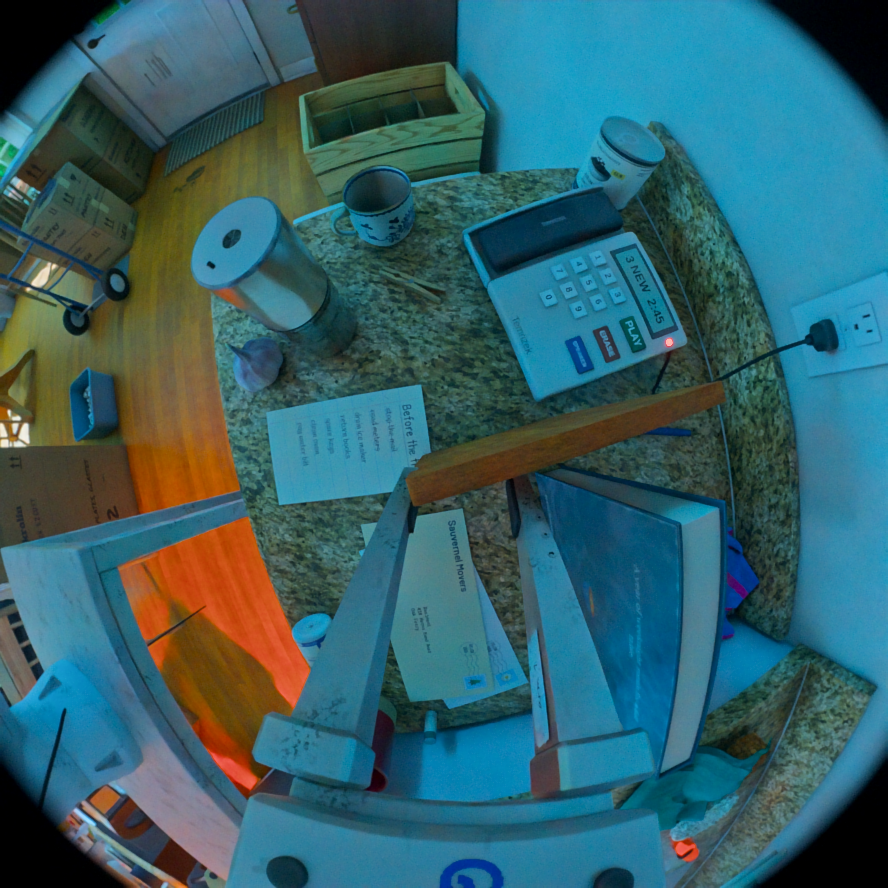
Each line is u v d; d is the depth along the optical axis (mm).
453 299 320
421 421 314
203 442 1089
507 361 320
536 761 50
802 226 134
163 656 1094
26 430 1109
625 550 150
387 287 321
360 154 607
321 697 53
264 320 201
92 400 932
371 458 315
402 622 317
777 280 190
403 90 688
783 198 138
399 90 622
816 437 189
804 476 210
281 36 758
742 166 161
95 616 138
